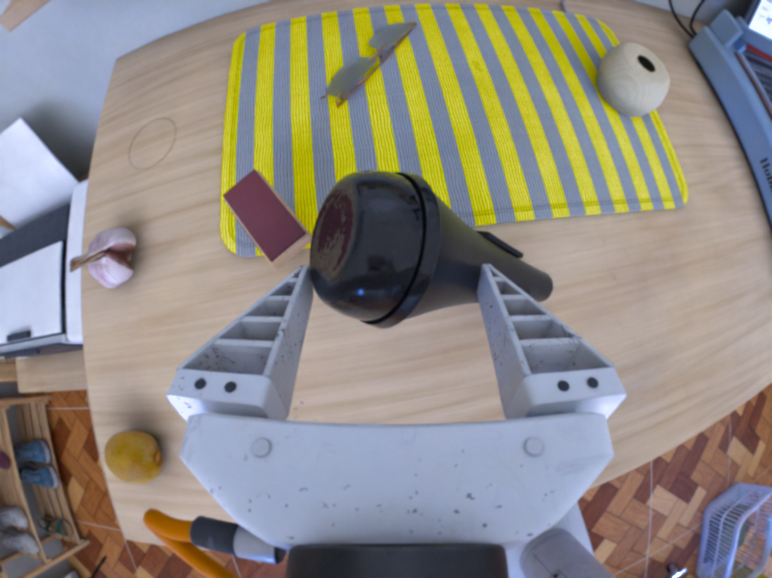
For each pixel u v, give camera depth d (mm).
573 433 84
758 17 229
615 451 244
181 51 323
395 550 56
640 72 237
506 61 304
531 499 71
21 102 306
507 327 128
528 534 65
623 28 327
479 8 320
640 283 269
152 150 298
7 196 374
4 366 474
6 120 316
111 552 973
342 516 71
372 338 265
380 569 53
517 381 114
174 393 103
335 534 67
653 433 245
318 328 267
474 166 283
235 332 134
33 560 745
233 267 276
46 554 839
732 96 278
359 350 264
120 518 236
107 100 315
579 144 287
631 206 277
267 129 292
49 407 1087
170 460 248
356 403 257
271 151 288
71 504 1007
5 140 293
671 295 266
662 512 981
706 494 977
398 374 260
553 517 67
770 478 947
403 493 75
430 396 257
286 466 81
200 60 318
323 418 255
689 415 246
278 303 147
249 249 273
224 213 279
